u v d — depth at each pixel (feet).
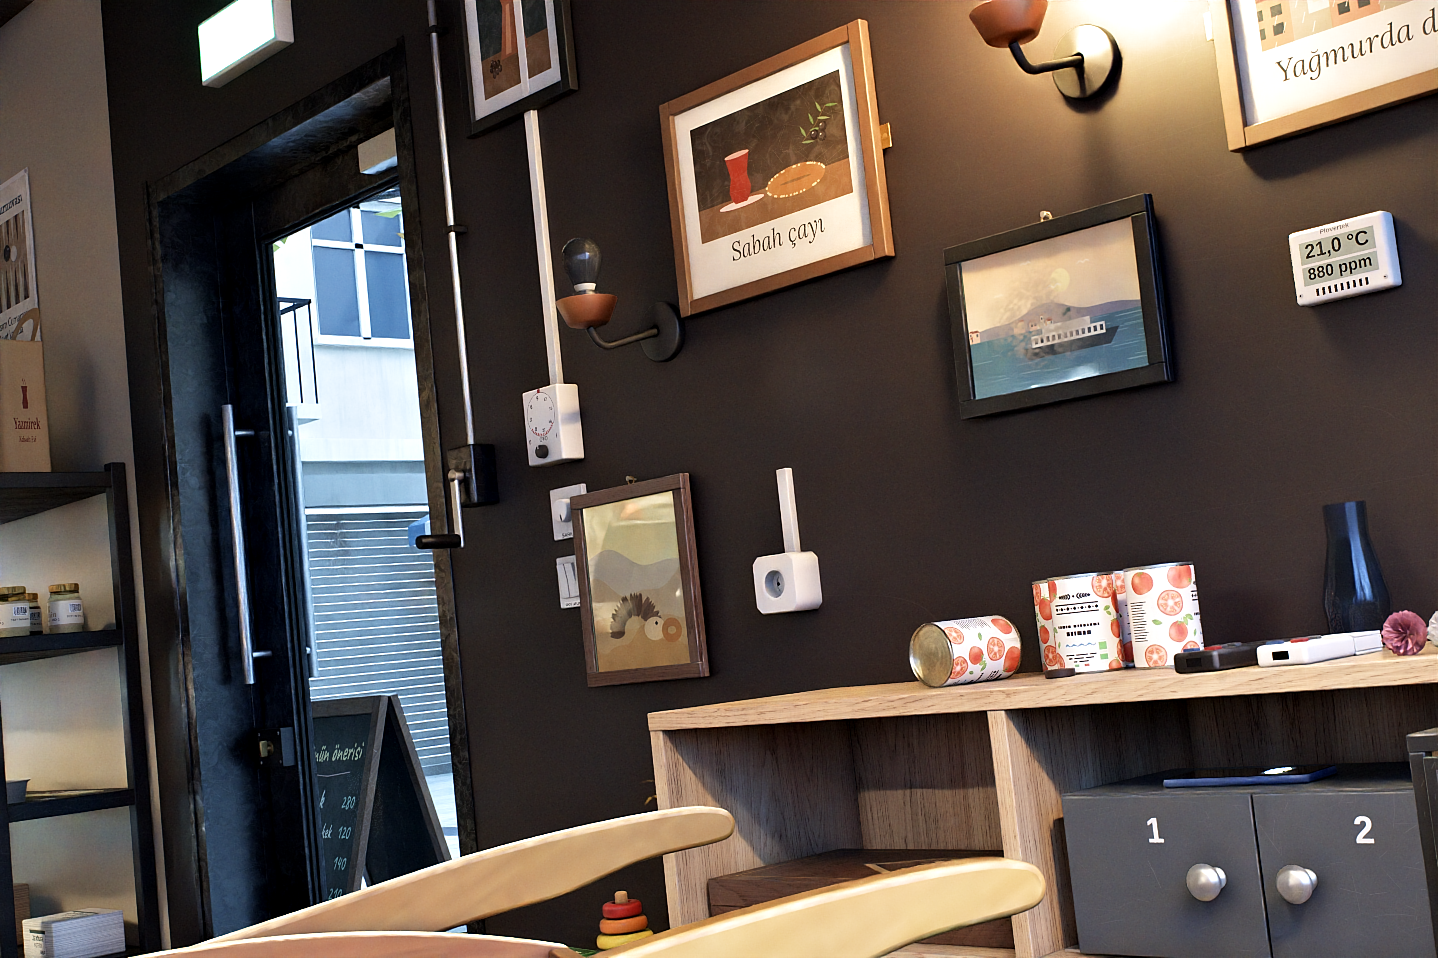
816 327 8.101
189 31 12.313
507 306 9.751
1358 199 6.237
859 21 7.811
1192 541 6.724
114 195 13.160
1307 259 6.291
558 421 9.212
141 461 12.887
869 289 7.870
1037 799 6.013
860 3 7.891
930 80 7.611
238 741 12.526
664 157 8.724
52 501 13.470
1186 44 6.721
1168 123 6.780
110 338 13.228
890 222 7.759
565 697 9.423
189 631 12.392
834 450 8.029
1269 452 6.493
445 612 10.196
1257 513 6.530
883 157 7.804
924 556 7.661
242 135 11.802
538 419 9.328
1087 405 7.056
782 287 8.163
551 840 4.326
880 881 2.840
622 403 9.070
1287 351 6.438
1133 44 6.888
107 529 13.294
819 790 7.756
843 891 2.817
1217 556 6.649
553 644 9.491
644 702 8.972
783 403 8.255
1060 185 7.138
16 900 13.749
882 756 7.810
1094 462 7.036
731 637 8.517
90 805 12.526
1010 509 7.331
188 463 12.564
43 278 14.067
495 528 9.848
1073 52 7.005
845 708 6.456
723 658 8.558
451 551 10.148
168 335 12.596
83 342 13.558
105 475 12.949
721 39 8.527
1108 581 6.419
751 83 8.328
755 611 8.399
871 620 7.881
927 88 7.623
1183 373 6.745
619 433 9.089
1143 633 6.184
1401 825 5.057
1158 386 6.824
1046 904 5.966
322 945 4.059
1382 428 6.183
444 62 10.152
